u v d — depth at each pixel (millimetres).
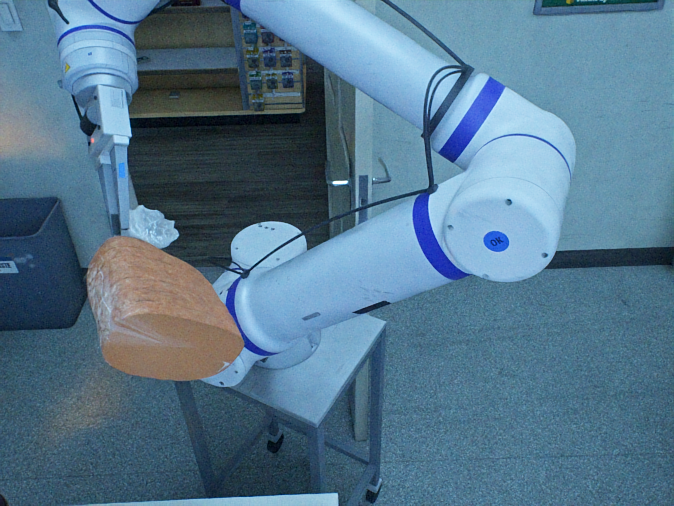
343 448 1796
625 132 2362
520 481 1917
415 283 796
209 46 4152
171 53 4055
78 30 766
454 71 767
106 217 2533
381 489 1904
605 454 1991
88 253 2648
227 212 3219
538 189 663
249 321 984
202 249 2954
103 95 759
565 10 2048
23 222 2487
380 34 805
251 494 1900
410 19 801
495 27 2092
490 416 2119
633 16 2086
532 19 2079
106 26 777
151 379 2290
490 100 785
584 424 2086
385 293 828
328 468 1967
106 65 763
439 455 1997
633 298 2600
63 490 1929
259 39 3714
